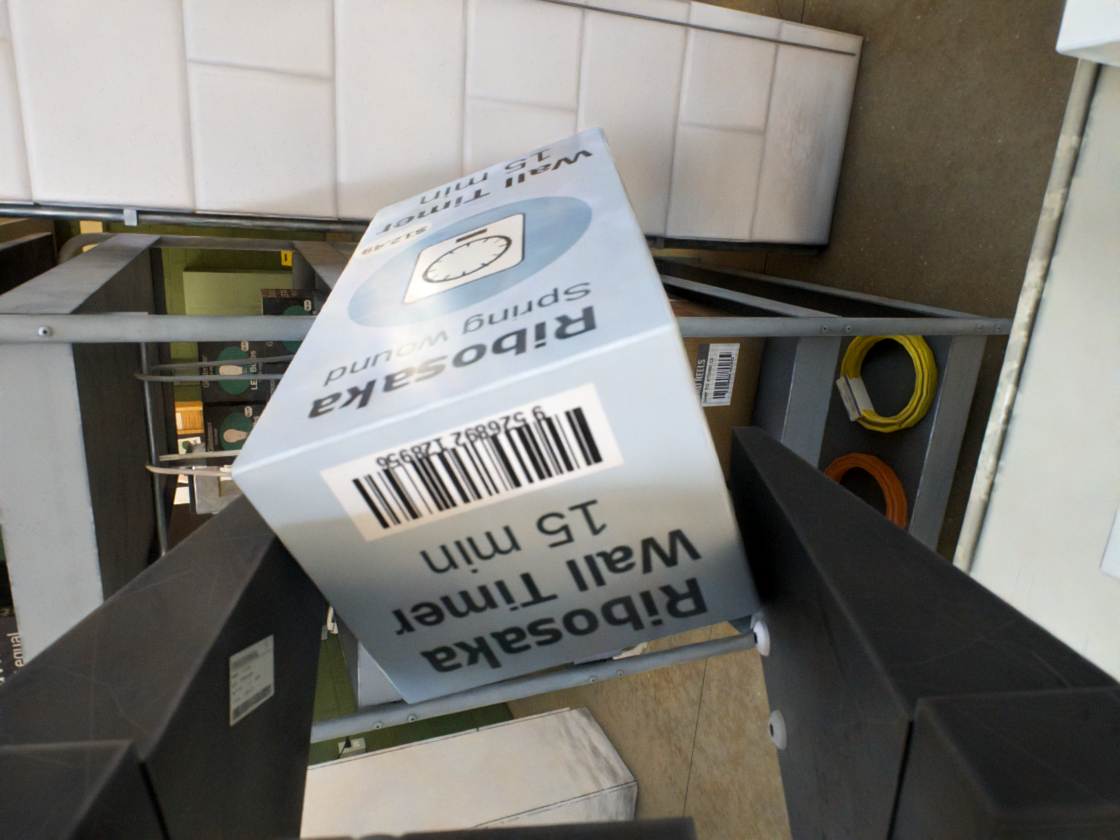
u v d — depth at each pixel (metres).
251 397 1.422
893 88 1.395
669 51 1.302
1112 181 0.285
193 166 1.072
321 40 1.085
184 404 4.268
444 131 1.191
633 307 0.103
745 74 1.373
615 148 1.315
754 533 0.131
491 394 0.101
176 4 1.005
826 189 1.522
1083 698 0.074
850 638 0.091
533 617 0.125
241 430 1.433
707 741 2.098
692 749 2.174
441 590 0.121
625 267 0.116
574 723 2.768
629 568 0.120
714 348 1.097
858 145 1.480
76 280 0.845
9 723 0.080
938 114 1.309
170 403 1.586
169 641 0.091
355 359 0.125
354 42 1.103
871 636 0.088
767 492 0.122
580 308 0.110
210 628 0.093
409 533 0.114
